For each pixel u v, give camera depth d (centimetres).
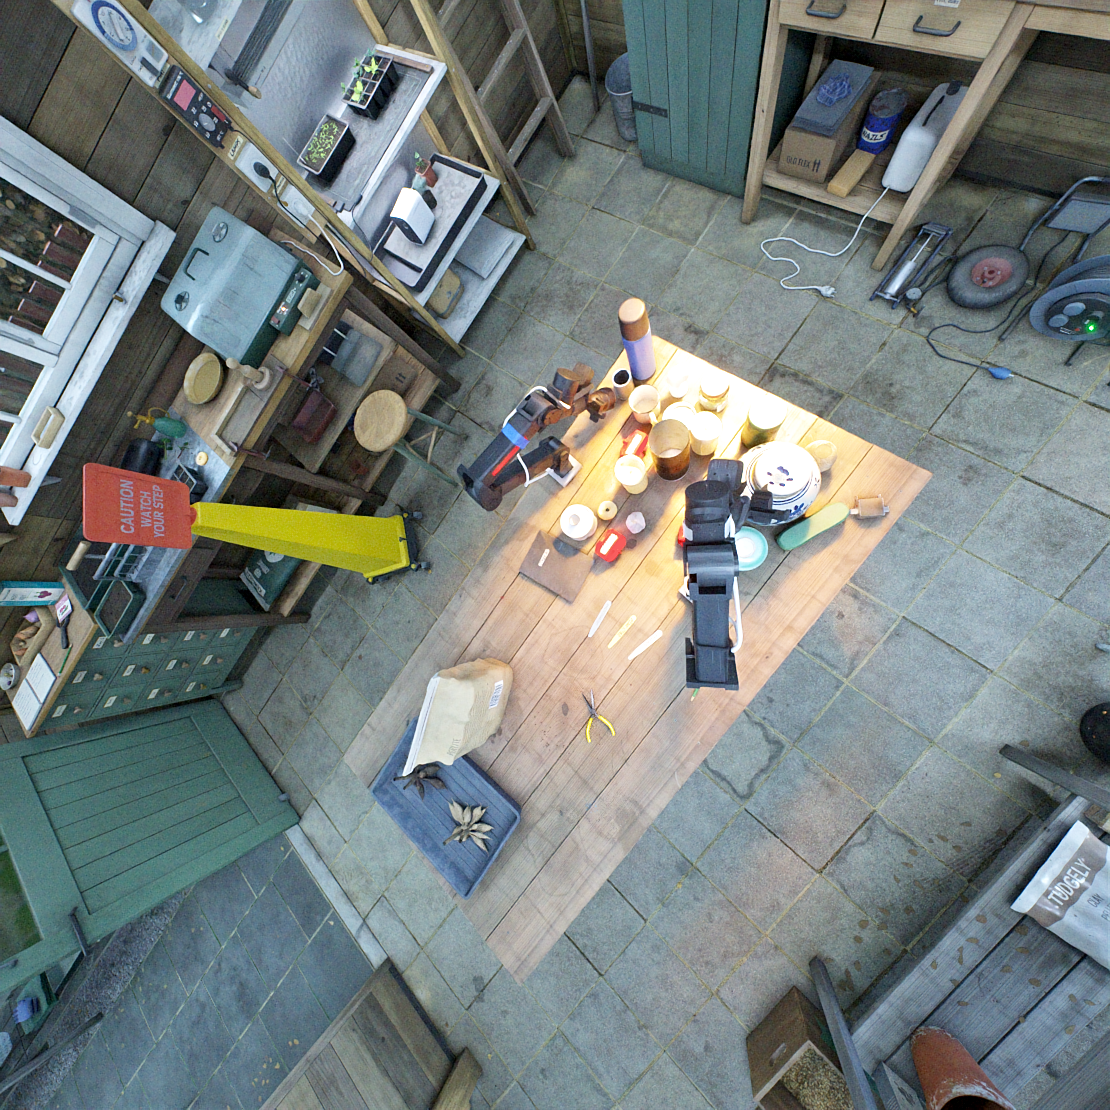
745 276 191.0
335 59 156.5
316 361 204.8
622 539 111.0
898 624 157.4
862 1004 148.1
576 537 112.1
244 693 263.7
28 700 179.9
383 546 208.1
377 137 155.5
